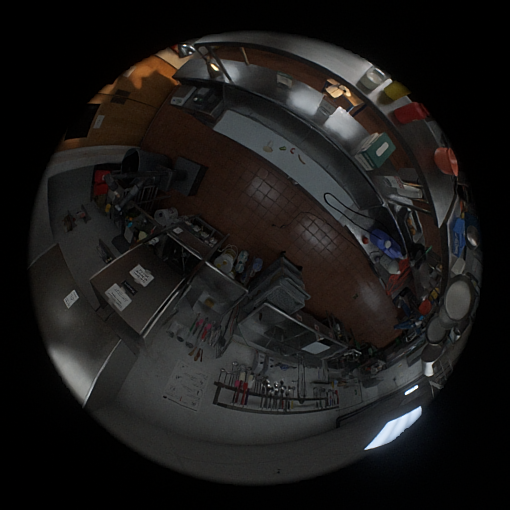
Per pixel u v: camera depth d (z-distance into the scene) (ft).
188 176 5.364
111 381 0.958
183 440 1.078
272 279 6.404
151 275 3.099
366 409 4.822
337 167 2.490
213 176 6.145
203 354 4.618
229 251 7.653
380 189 2.018
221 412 2.931
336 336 7.964
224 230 7.516
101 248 3.645
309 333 7.608
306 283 8.349
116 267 2.415
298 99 1.441
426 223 4.420
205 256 5.059
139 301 2.427
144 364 2.824
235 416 2.992
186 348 4.376
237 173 5.954
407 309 6.190
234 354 5.428
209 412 2.728
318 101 1.367
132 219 4.737
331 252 7.110
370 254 3.767
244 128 2.627
